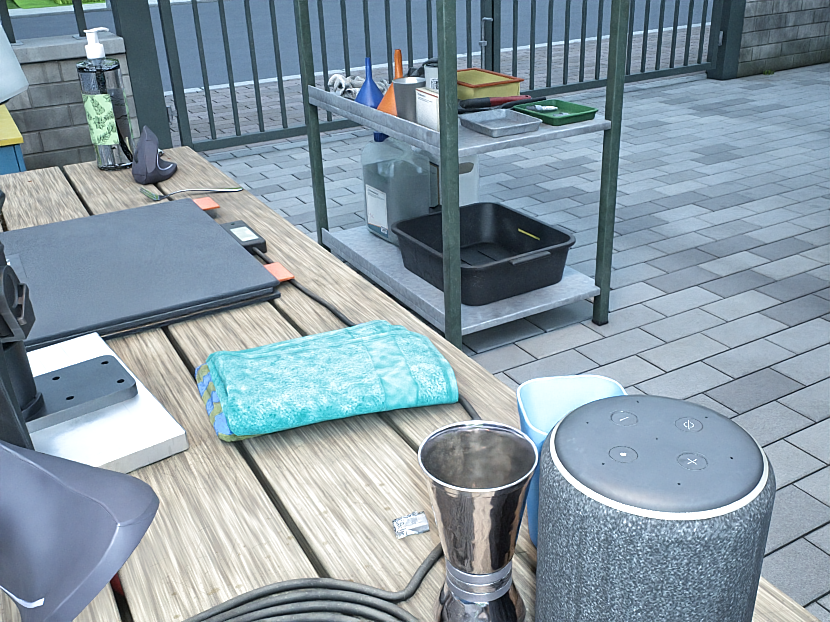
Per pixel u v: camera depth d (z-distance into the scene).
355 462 0.595
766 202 2.787
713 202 2.808
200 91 5.127
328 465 0.593
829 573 1.237
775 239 2.476
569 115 1.761
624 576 0.328
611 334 1.968
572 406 0.505
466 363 0.721
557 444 0.357
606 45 6.196
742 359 1.830
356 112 1.942
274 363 0.668
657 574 0.322
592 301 2.137
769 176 3.052
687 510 0.315
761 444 1.540
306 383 0.637
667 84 4.726
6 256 0.951
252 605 0.466
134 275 0.884
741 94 4.394
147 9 3.134
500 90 2.035
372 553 0.509
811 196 2.826
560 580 0.356
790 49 4.948
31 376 0.625
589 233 2.586
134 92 3.220
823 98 4.221
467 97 2.024
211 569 0.502
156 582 0.494
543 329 2.008
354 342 0.696
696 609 0.329
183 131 3.382
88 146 3.210
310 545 0.522
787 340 1.902
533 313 1.886
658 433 0.356
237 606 0.471
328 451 0.609
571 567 0.346
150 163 1.255
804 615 0.451
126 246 0.966
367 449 0.609
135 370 0.734
